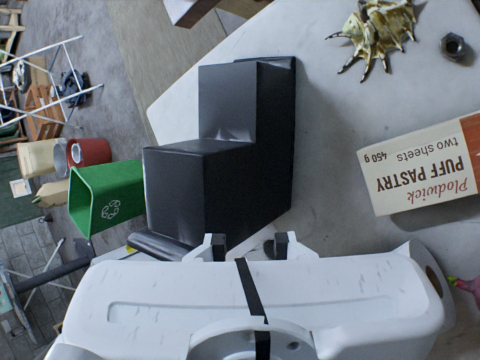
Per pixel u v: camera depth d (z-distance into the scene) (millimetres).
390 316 127
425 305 119
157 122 607
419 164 313
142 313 138
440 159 297
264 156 374
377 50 342
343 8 356
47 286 3213
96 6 2006
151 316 136
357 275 154
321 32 383
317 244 463
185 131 567
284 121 408
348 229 428
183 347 116
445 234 346
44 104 2615
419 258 318
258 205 381
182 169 293
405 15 303
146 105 1855
